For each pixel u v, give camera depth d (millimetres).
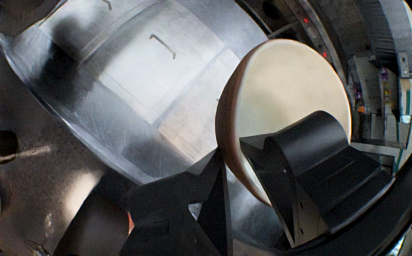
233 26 428
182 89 390
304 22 910
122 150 357
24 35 198
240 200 501
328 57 1008
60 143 183
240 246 331
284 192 58
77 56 283
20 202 153
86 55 292
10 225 136
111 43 310
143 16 325
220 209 71
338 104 87
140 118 365
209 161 74
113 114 341
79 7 251
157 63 356
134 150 367
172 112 385
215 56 416
